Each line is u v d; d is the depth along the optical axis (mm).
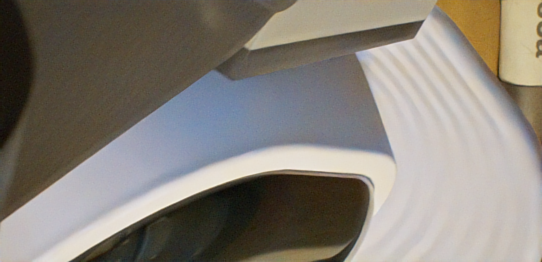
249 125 69
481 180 134
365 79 89
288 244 76
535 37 318
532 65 321
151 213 66
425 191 137
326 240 82
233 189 70
